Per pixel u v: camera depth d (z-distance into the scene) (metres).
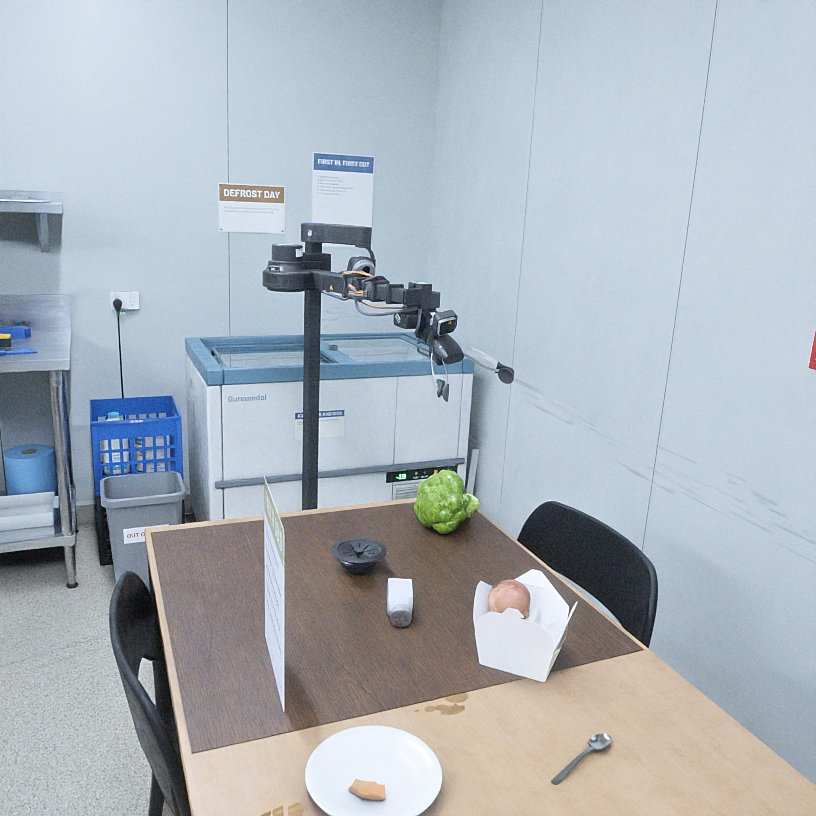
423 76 3.417
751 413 1.909
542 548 1.830
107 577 2.900
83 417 3.217
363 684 1.173
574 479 2.648
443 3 3.348
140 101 2.984
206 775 0.970
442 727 1.087
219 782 0.960
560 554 1.788
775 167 1.793
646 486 2.299
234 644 1.260
